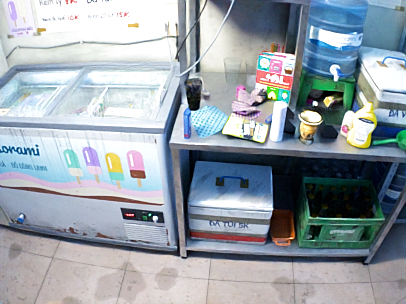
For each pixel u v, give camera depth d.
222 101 1.493
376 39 1.497
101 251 1.798
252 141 1.271
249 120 1.316
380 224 1.520
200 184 1.637
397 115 1.198
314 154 1.236
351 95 1.401
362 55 1.334
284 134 1.306
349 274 1.665
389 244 1.799
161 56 1.693
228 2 1.480
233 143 1.262
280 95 1.473
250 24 1.540
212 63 1.694
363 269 1.682
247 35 1.578
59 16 1.571
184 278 1.682
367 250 1.650
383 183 1.661
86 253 1.782
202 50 1.653
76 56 1.724
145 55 1.696
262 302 1.568
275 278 1.675
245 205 1.532
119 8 1.533
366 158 1.223
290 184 2.054
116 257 1.772
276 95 1.480
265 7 1.477
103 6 1.529
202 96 1.527
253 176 1.679
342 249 1.666
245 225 1.609
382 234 1.519
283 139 1.281
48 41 1.672
